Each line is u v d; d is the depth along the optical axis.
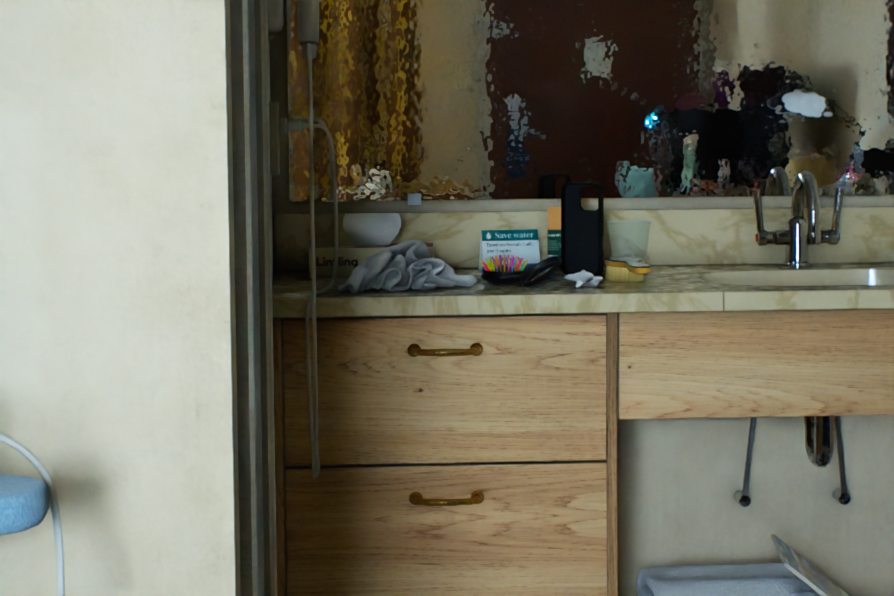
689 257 3.879
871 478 3.960
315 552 3.391
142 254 1.850
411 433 3.383
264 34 2.841
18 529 1.593
